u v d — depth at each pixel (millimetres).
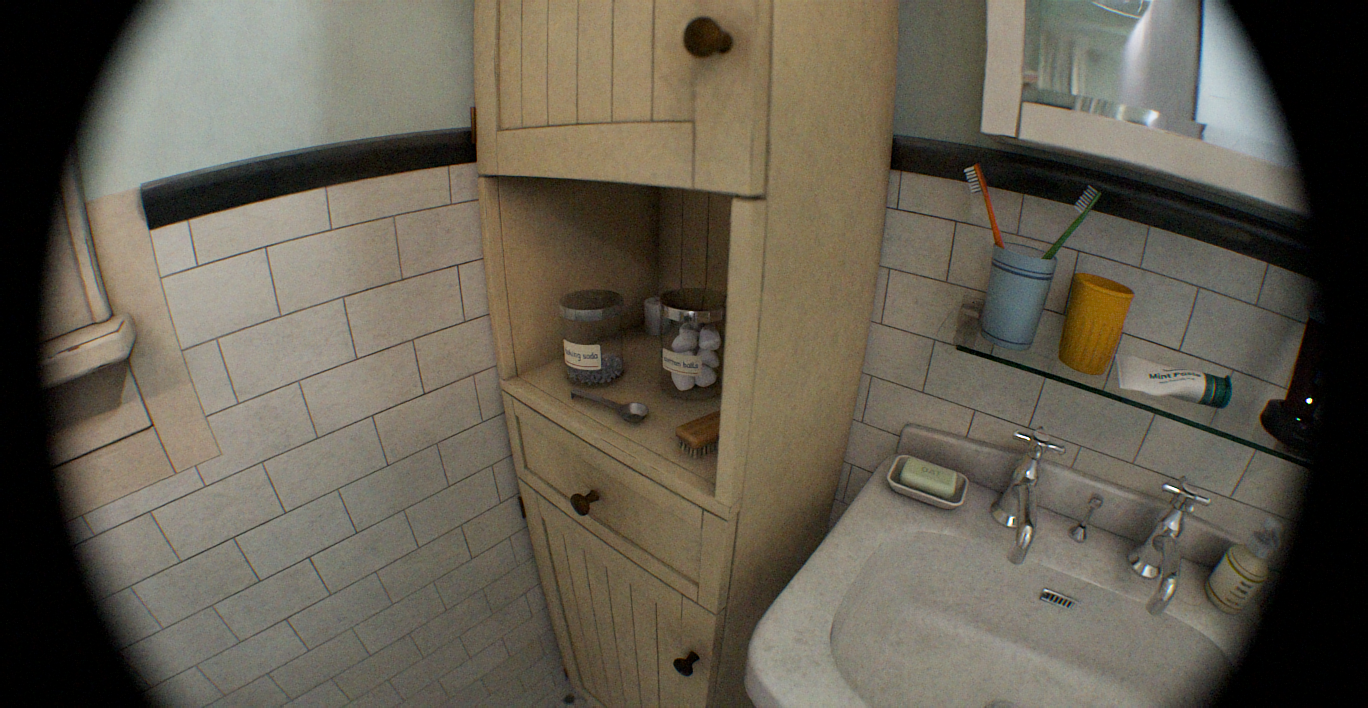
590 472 585
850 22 378
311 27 359
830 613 419
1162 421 411
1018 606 466
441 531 659
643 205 760
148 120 264
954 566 510
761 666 368
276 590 458
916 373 619
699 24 278
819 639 391
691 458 508
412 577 630
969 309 529
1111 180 384
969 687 437
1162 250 373
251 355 404
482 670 787
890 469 590
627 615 660
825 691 341
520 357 659
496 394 685
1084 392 474
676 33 327
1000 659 459
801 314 441
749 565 530
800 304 434
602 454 545
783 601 434
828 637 395
